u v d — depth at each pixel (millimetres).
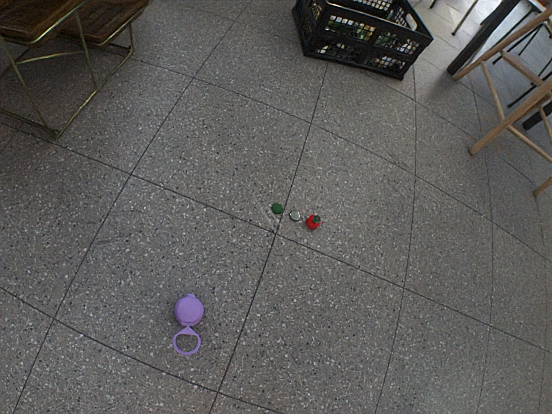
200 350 624
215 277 685
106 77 854
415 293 739
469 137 1023
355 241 767
